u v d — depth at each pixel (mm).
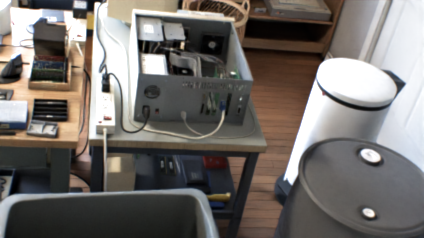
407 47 3072
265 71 3825
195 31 2130
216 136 1849
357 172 1932
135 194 1475
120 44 2208
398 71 3150
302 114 3485
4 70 1969
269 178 2961
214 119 1903
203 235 1472
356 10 3626
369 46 3420
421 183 1941
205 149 1826
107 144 1760
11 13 2350
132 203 1489
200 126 1878
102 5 2451
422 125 2899
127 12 2263
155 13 2074
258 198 2828
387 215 1784
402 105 3089
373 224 1741
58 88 1974
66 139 1779
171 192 1500
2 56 2089
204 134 1847
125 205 1489
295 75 3847
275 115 3429
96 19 2309
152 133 1808
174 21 2093
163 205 1514
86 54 3632
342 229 1764
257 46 3953
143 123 1841
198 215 1504
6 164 1835
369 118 2453
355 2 3646
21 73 2022
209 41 2139
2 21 2168
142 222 1537
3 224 1327
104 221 1507
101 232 1528
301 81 3797
